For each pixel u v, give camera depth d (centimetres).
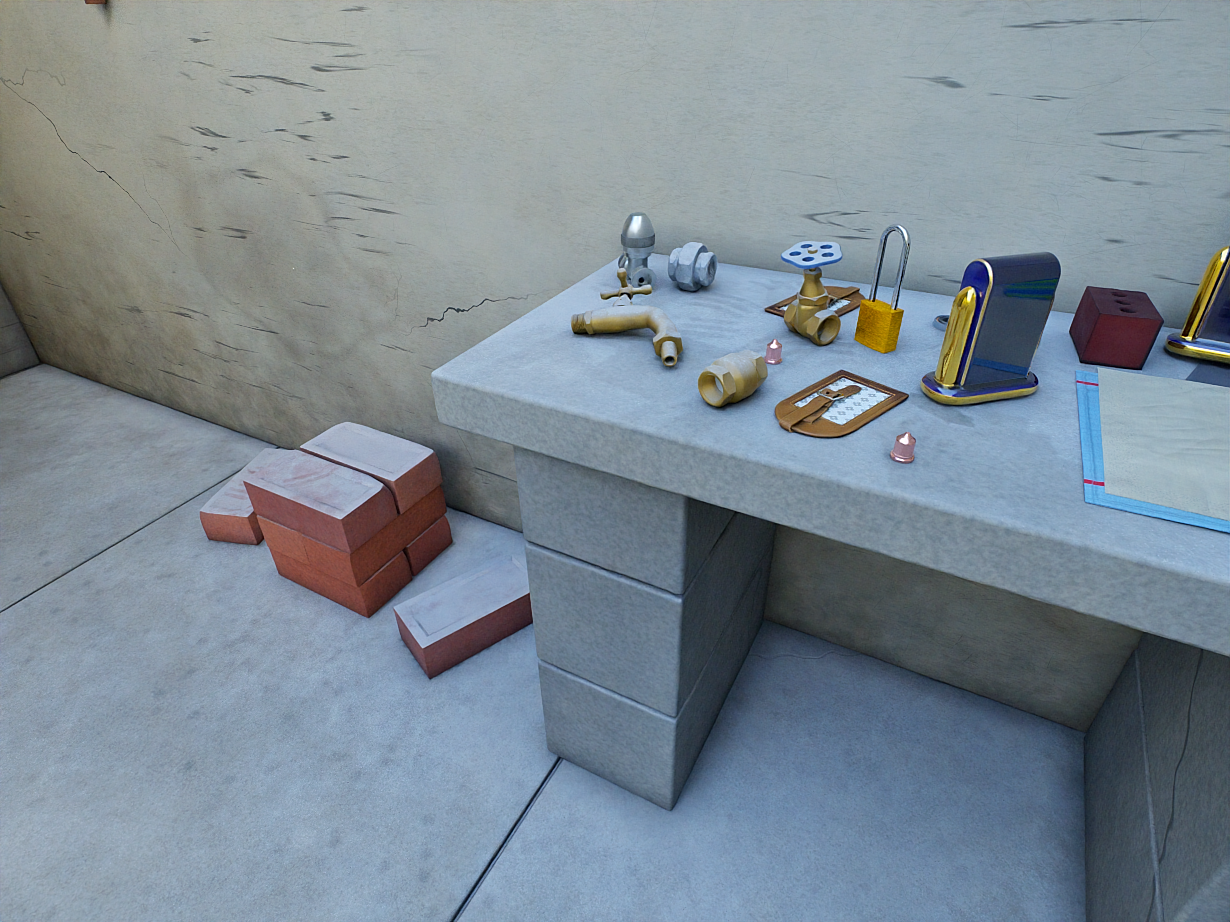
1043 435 56.4
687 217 93.4
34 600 131.5
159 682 115.0
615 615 79.3
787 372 66.6
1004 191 74.9
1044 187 73.0
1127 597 46.1
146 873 89.8
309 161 121.5
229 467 167.5
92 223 164.7
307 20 107.2
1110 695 95.8
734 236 91.6
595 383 65.6
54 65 142.4
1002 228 76.6
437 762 101.9
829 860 89.3
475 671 115.4
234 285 149.8
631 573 74.5
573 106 93.5
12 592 133.5
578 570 78.6
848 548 107.0
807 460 54.2
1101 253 73.5
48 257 183.0
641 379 66.1
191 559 140.1
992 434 56.7
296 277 138.5
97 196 158.2
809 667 114.6
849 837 91.6
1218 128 64.5
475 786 98.7
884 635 111.9
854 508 52.7
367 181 117.4
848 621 114.1
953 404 60.2
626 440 60.3
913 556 52.3
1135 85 65.8
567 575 80.0
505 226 108.3
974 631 103.5
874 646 114.0
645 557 72.2
